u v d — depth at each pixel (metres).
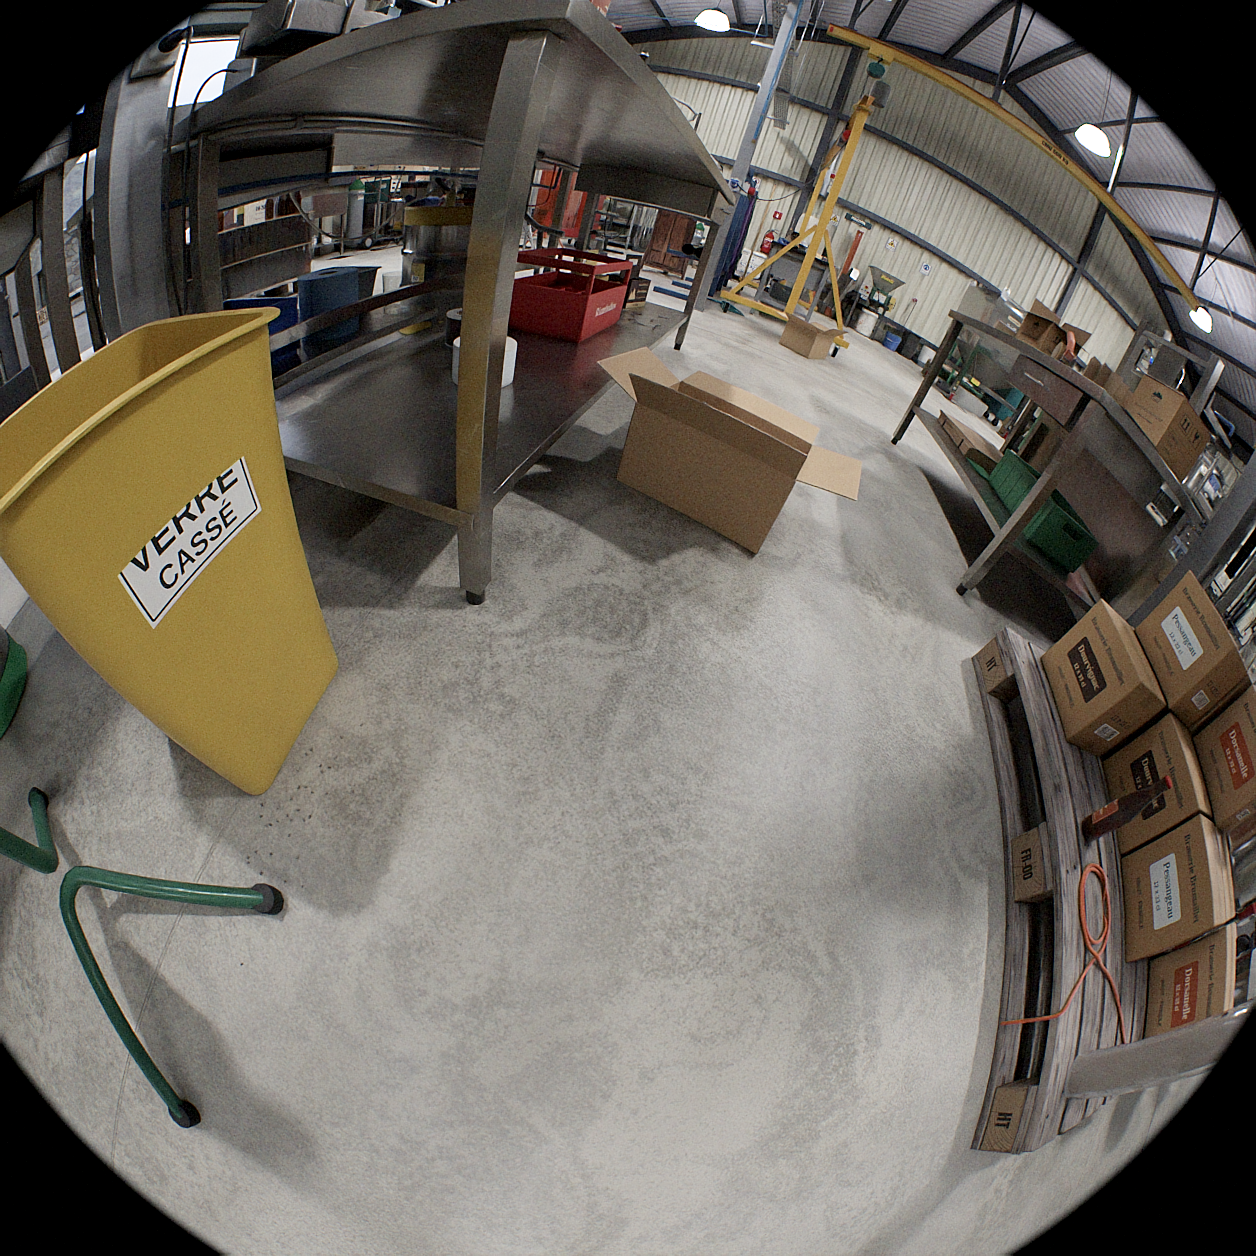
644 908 0.514
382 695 0.619
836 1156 0.271
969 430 1.626
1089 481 1.195
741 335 2.681
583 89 0.312
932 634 1.011
